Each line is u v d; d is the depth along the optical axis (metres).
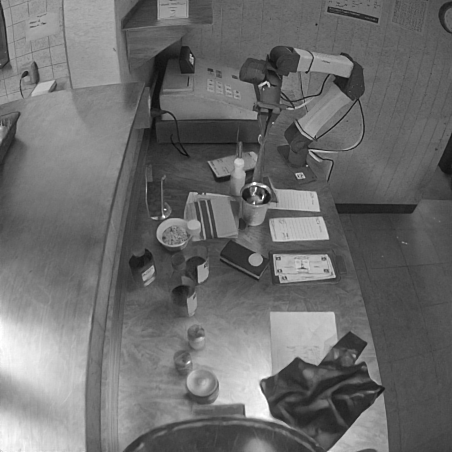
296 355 0.803
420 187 2.170
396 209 2.333
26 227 0.539
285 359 0.796
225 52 1.443
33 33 1.192
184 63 1.211
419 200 2.478
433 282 2.001
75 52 0.769
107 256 0.781
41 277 0.480
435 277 2.026
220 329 0.841
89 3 0.658
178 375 0.759
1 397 0.341
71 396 0.371
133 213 1.015
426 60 1.424
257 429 0.421
